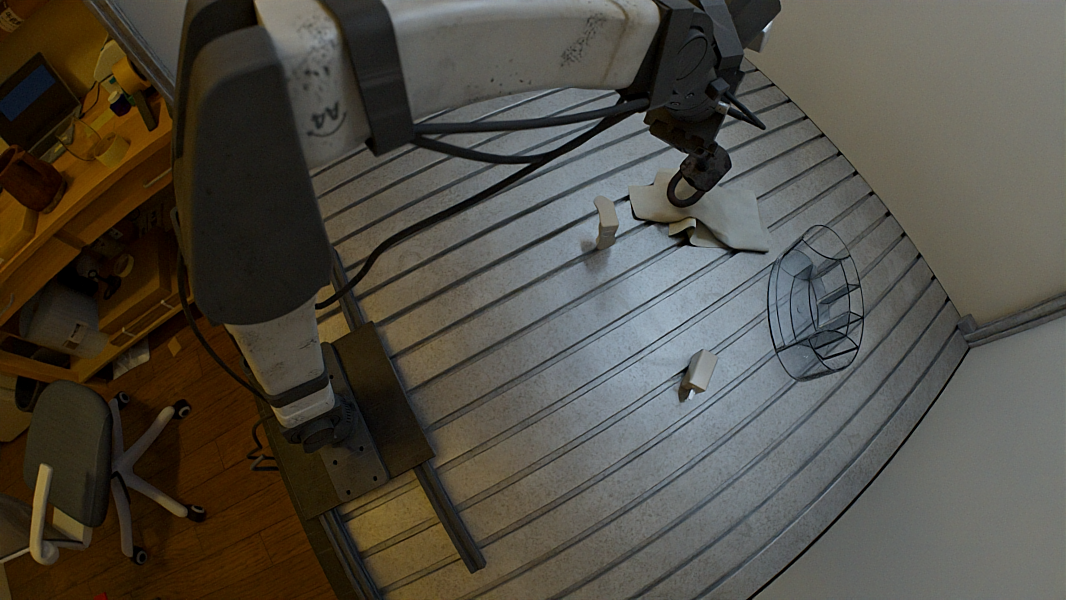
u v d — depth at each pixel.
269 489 1.145
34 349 1.118
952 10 0.337
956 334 0.538
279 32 0.093
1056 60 0.240
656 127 0.372
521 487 0.469
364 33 0.104
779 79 0.711
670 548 0.441
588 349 0.528
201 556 1.040
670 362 0.523
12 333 0.862
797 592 0.367
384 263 0.567
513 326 0.538
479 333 0.534
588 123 0.663
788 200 0.619
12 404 0.955
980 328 0.502
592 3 0.154
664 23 0.175
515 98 0.682
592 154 0.638
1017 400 0.323
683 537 0.446
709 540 0.443
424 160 0.631
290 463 0.444
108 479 0.784
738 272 0.570
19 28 0.511
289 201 0.125
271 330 0.204
